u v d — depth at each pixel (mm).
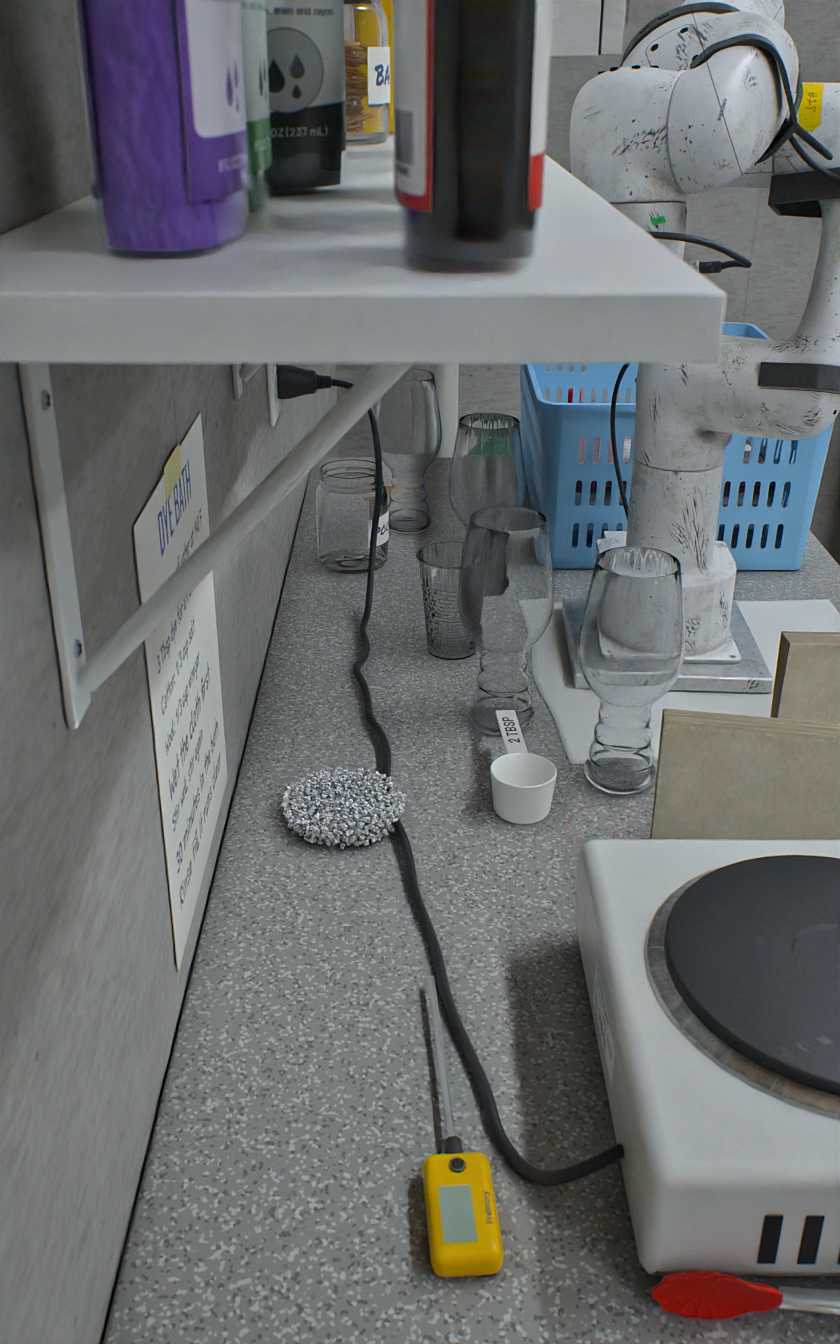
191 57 343
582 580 1340
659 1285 553
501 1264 577
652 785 965
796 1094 572
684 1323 558
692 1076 587
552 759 1001
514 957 782
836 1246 552
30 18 452
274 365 1208
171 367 716
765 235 2220
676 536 1092
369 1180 628
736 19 843
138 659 629
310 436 452
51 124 478
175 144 351
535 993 752
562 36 999
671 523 1088
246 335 321
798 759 829
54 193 482
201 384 820
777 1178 537
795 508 1323
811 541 1445
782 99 837
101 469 554
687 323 319
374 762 997
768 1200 540
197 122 350
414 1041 716
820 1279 578
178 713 729
